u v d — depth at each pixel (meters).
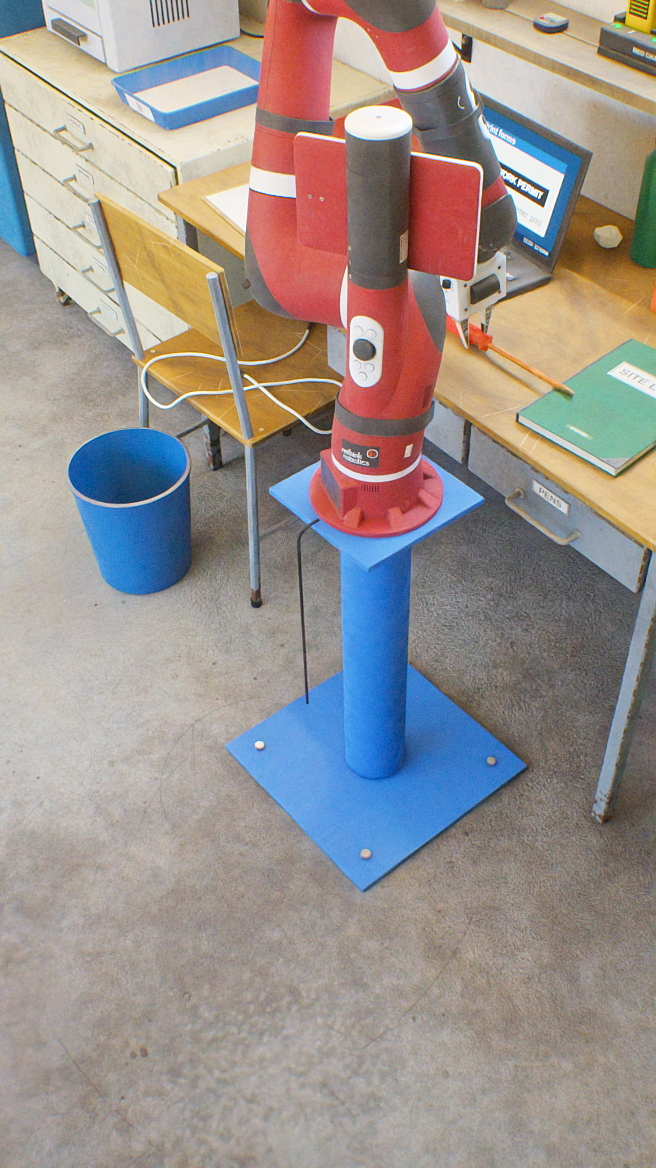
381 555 1.769
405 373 1.668
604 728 2.403
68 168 3.003
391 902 2.136
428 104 1.549
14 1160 1.836
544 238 2.197
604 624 2.607
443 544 2.801
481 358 2.050
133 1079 1.921
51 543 2.837
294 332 2.657
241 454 3.060
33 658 2.576
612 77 2.036
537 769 2.336
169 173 2.570
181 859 2.210
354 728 2.224
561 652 2.551
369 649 2.046
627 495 1.786
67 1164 1.830
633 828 2.234
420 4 1.458
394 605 1.979
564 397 1.932
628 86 2.008
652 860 2.184
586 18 2.231
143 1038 1.969
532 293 2.195
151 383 3.293
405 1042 1.953
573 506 1.863
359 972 2.043
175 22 2.893
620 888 2.145
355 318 1.610
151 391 3.266
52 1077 1.927
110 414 3.196
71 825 2.269
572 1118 1.861
